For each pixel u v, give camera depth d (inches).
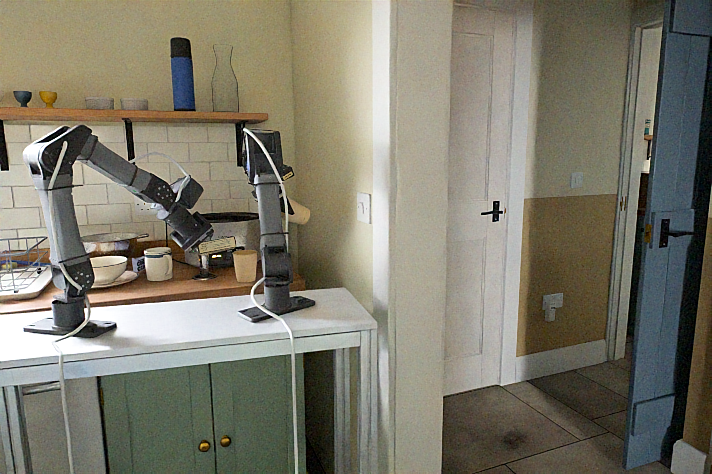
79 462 53.42
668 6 65.02
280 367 61.00
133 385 54.54
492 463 79.16
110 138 70.00
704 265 70.40
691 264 74.23
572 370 112.99
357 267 57.88
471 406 97.09
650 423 75.54
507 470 77.37
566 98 101.30
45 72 66.20
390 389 50.29
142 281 59.32
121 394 53.86
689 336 76.67
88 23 67.23
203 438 58.21
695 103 69.27
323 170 67.45
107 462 55.92
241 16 74.66
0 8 63.29
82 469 53.65
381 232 49.06
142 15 69.58
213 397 57.92
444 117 47.50
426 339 50.69
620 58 105.31
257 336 39.65
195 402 57.17
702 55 68.31
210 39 73.48
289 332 39.91
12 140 65.60
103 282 57.01
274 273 44.89
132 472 55.62
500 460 79.92
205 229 51.18
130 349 37.18
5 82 64.68
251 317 42.64
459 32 89.77
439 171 48.21
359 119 54.15
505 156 97.60
